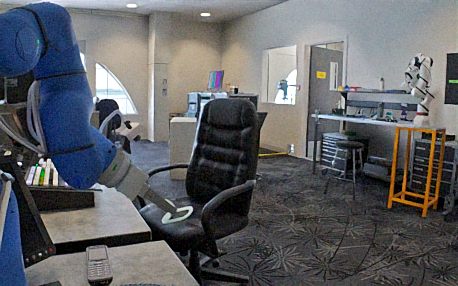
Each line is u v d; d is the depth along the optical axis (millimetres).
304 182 4350
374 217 3055
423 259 2177
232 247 2425
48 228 854
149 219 1666
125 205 1086
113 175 575
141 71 7765
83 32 6987
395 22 4188
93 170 511
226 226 1599
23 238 589
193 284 637
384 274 2007
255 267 2133
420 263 2122
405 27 4058
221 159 1844
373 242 2501
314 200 3589
